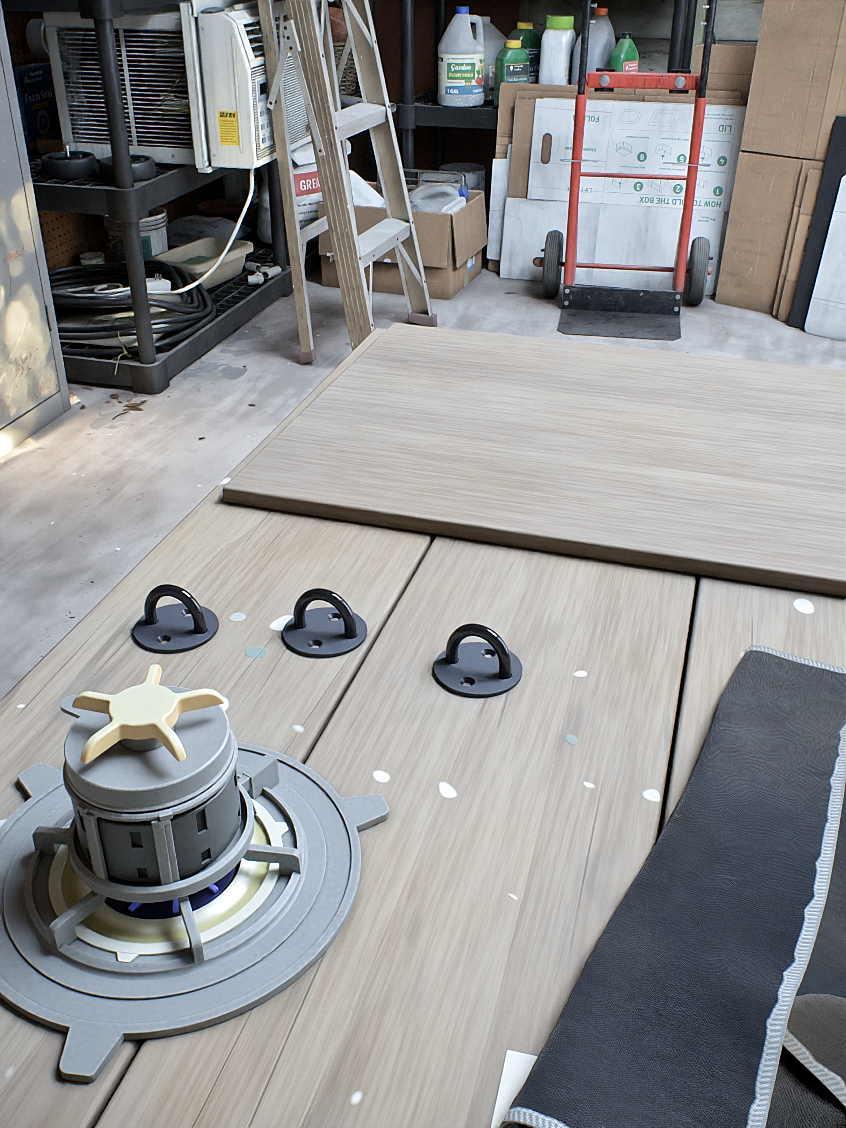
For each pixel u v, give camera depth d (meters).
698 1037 0.289
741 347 3.089
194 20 2.551
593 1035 0.285
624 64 3.409
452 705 0.416
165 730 0.300
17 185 2.392
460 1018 0.298
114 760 0.307
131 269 2.644
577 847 0.353
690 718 0.409
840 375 0.686
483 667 0.434
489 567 0.503
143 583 0.491
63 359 2.817
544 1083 0.271
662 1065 0.282
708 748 0.383
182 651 0.446
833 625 0.462
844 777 0.378
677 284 3.283
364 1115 0.274
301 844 0.346
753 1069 0.280
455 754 0.392
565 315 3.323
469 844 0.354
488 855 0.350
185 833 0.308
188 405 2.730
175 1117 0.274
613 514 0.528
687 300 3.391
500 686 0.423
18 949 0.315
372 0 3.884
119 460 2.457
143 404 2.736
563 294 3.354
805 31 3.011
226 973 0.307
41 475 2.392
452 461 0.579
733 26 3.783
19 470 2.414
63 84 2.719
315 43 2.572
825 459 0.581
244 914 0.323
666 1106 0.271
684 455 0.585
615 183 3.486
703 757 0.379
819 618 0.467
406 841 0.355
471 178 3.899
